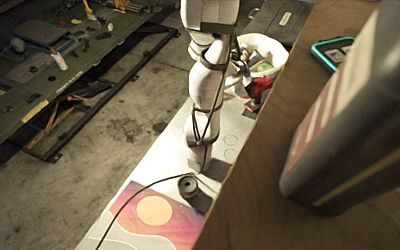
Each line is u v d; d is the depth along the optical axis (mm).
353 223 222
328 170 160
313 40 381
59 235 1701
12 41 1790
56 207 1814
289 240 214
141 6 2374
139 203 948
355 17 417
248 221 224
